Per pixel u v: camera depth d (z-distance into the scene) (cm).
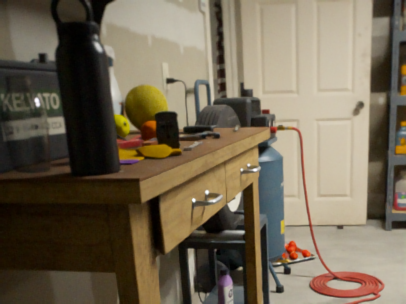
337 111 383.1
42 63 95.8
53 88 99.3
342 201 402.7
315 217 408.4
